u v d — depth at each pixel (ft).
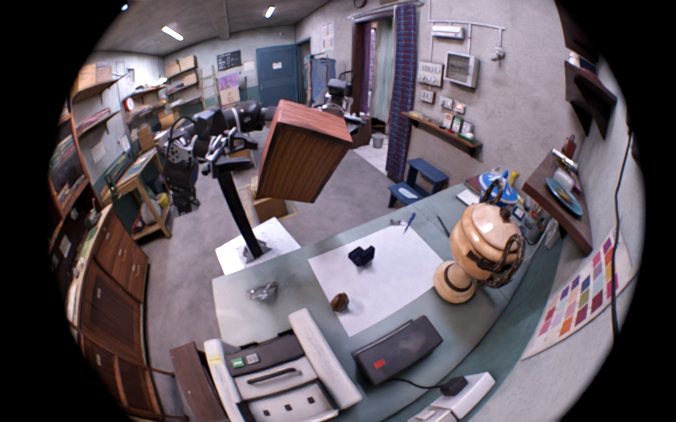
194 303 3.646
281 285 1.875
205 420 0.838
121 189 3.105
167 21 2.361
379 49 6.745
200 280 4.197
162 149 1.291
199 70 9.291
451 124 4.395
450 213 2.754
